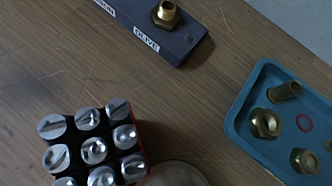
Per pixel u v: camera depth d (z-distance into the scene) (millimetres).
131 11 201
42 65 178
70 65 185
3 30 182
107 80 188
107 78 189
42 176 145
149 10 207
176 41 200
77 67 186
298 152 191
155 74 203
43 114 162
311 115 228
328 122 229
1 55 173
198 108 200
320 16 246
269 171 184
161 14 191
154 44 201
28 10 197
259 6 287
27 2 200
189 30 210
